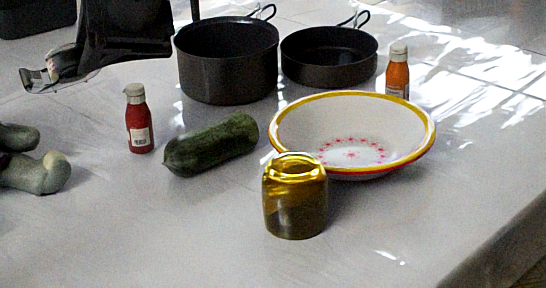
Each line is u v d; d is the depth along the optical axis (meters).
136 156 1.306
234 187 1.229
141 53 1.116
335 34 1.570
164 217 1.175
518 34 1.616
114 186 1.241
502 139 1.311
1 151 1.220
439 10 1.720
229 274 1.071
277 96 1.447
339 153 1.281
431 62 1.532
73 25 1.720
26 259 1.109
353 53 1.566
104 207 1.199
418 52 1.567
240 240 1.127
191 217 1.173
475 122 1.355
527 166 1.248
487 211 1.161
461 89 1.446
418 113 1.285
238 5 1.773
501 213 1.156
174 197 1.213
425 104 1.408
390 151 1.281
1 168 1.226
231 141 1.264
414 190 1.208
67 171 1.222
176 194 1.219
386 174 1.243
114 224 1.165
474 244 1.104
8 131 1.245
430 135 1.229
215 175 1.256
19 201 1.218
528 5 1.727
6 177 1.224
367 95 1.337
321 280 1.056
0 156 1.209
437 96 1.429
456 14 1.701
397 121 1.304
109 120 1.399
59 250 1.122
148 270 1.083
